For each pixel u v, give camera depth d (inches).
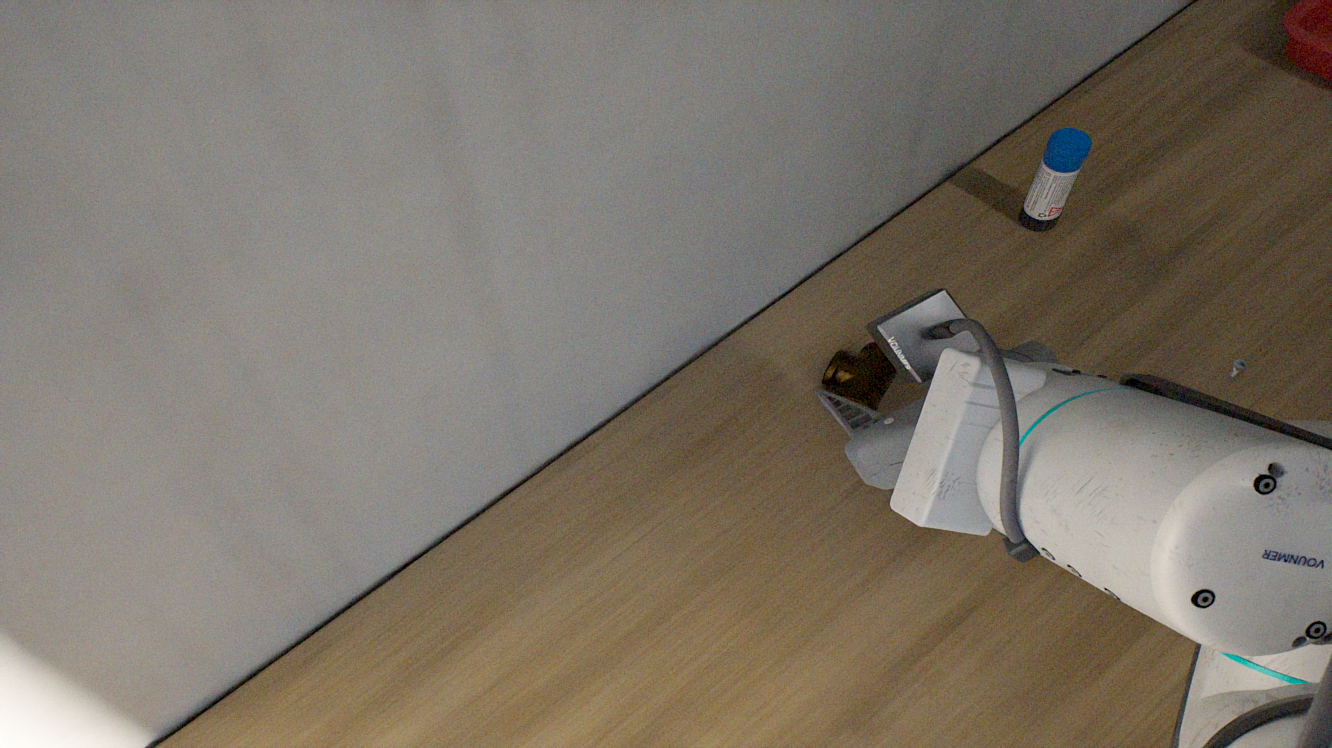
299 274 21.85
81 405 20.50
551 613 31.78
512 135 23.12
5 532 21.45
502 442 31.72
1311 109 40.24
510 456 32.60
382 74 19.79
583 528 32.99
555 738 30.13
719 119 27.69
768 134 29.69
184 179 18.58
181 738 30.27
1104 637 31.22
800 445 34.17
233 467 24.61
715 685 30.74
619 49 23.46
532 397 31.08
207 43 17.15
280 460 25.55
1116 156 39.34
